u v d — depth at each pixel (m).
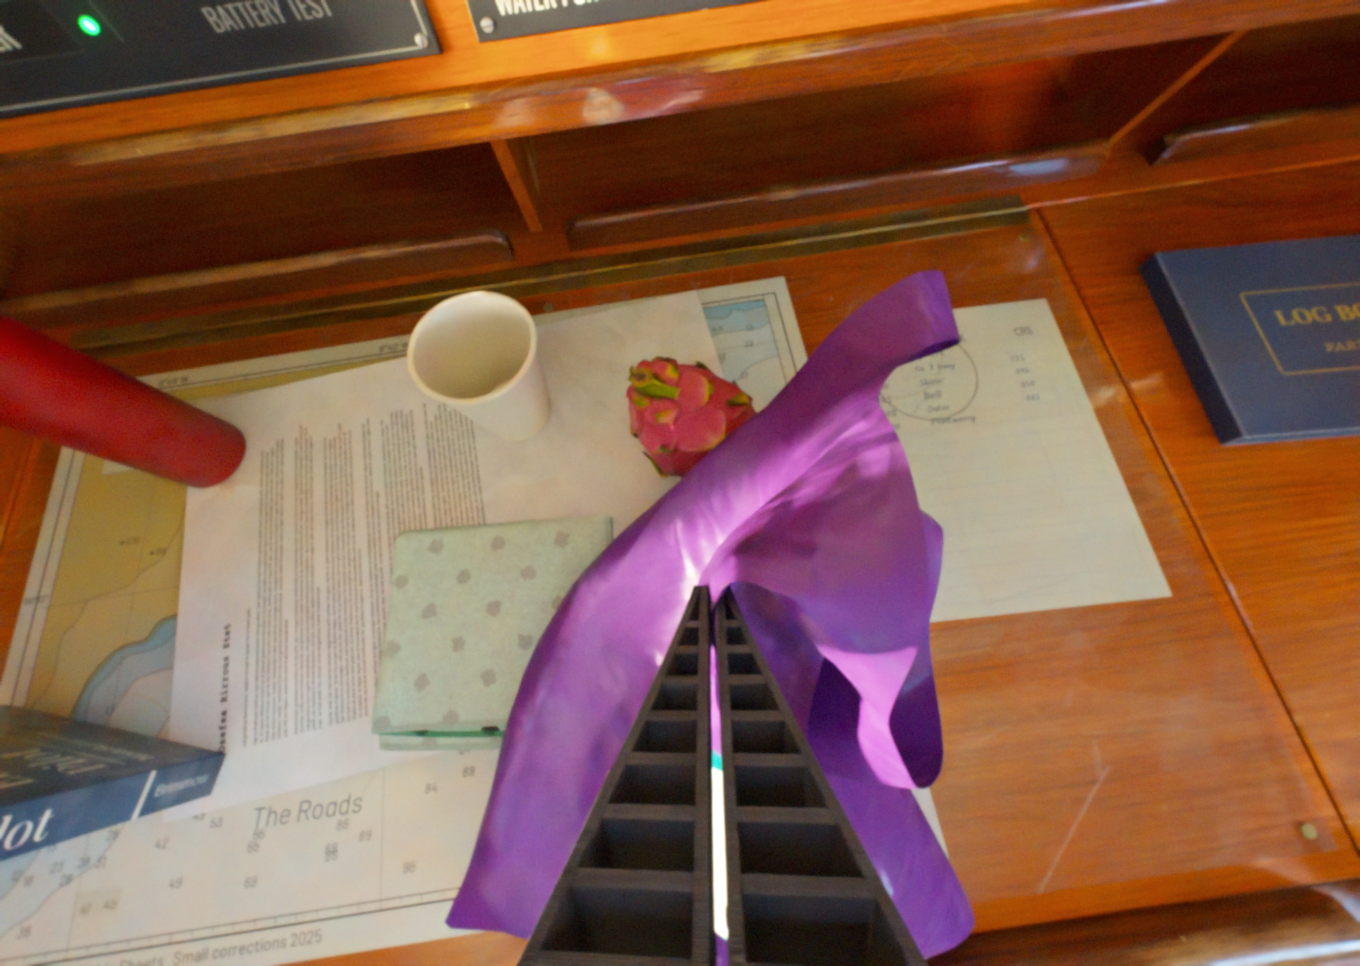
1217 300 0.377
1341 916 0.255
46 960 0.294
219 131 0.248
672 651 0.114
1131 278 0.407
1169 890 0.279
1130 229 0.422
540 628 0.331
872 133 0.470
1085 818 0.292
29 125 0.242
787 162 0.464
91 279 0.459
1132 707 0.309
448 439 0.387
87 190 0.262
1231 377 0.357
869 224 0.436
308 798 0.314
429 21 0.225
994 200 0.437
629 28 0.239
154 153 0.251
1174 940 0.255
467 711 0.317
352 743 0.321
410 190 0.475
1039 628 0.326
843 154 0.464
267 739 0.324
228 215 0.476
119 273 0.460
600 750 0.304
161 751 0.306
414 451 0.385
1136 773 0.298
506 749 0.285
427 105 0.249
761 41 0.250
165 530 0.377
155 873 0.305
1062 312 0.400
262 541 0.368
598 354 0.405
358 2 0.216
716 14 0.239
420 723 0.316
